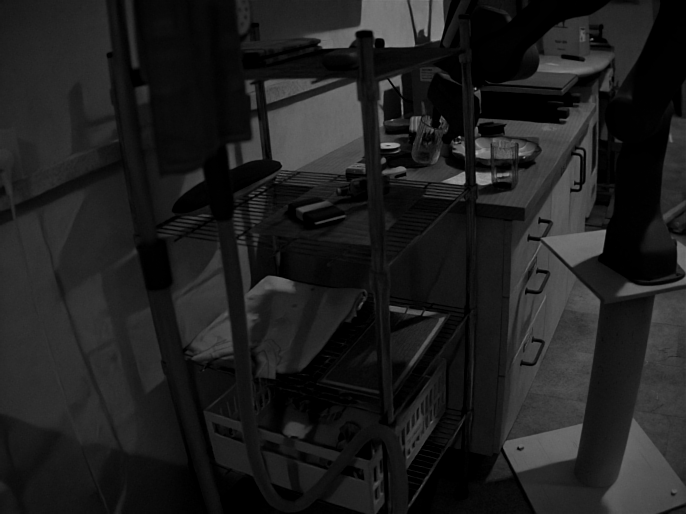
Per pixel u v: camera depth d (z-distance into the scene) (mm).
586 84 2978
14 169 935
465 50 1196
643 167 1251
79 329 1154
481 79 1348
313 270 1694
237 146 1517
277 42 1250
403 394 1573
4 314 994
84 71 1081
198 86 567
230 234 822
